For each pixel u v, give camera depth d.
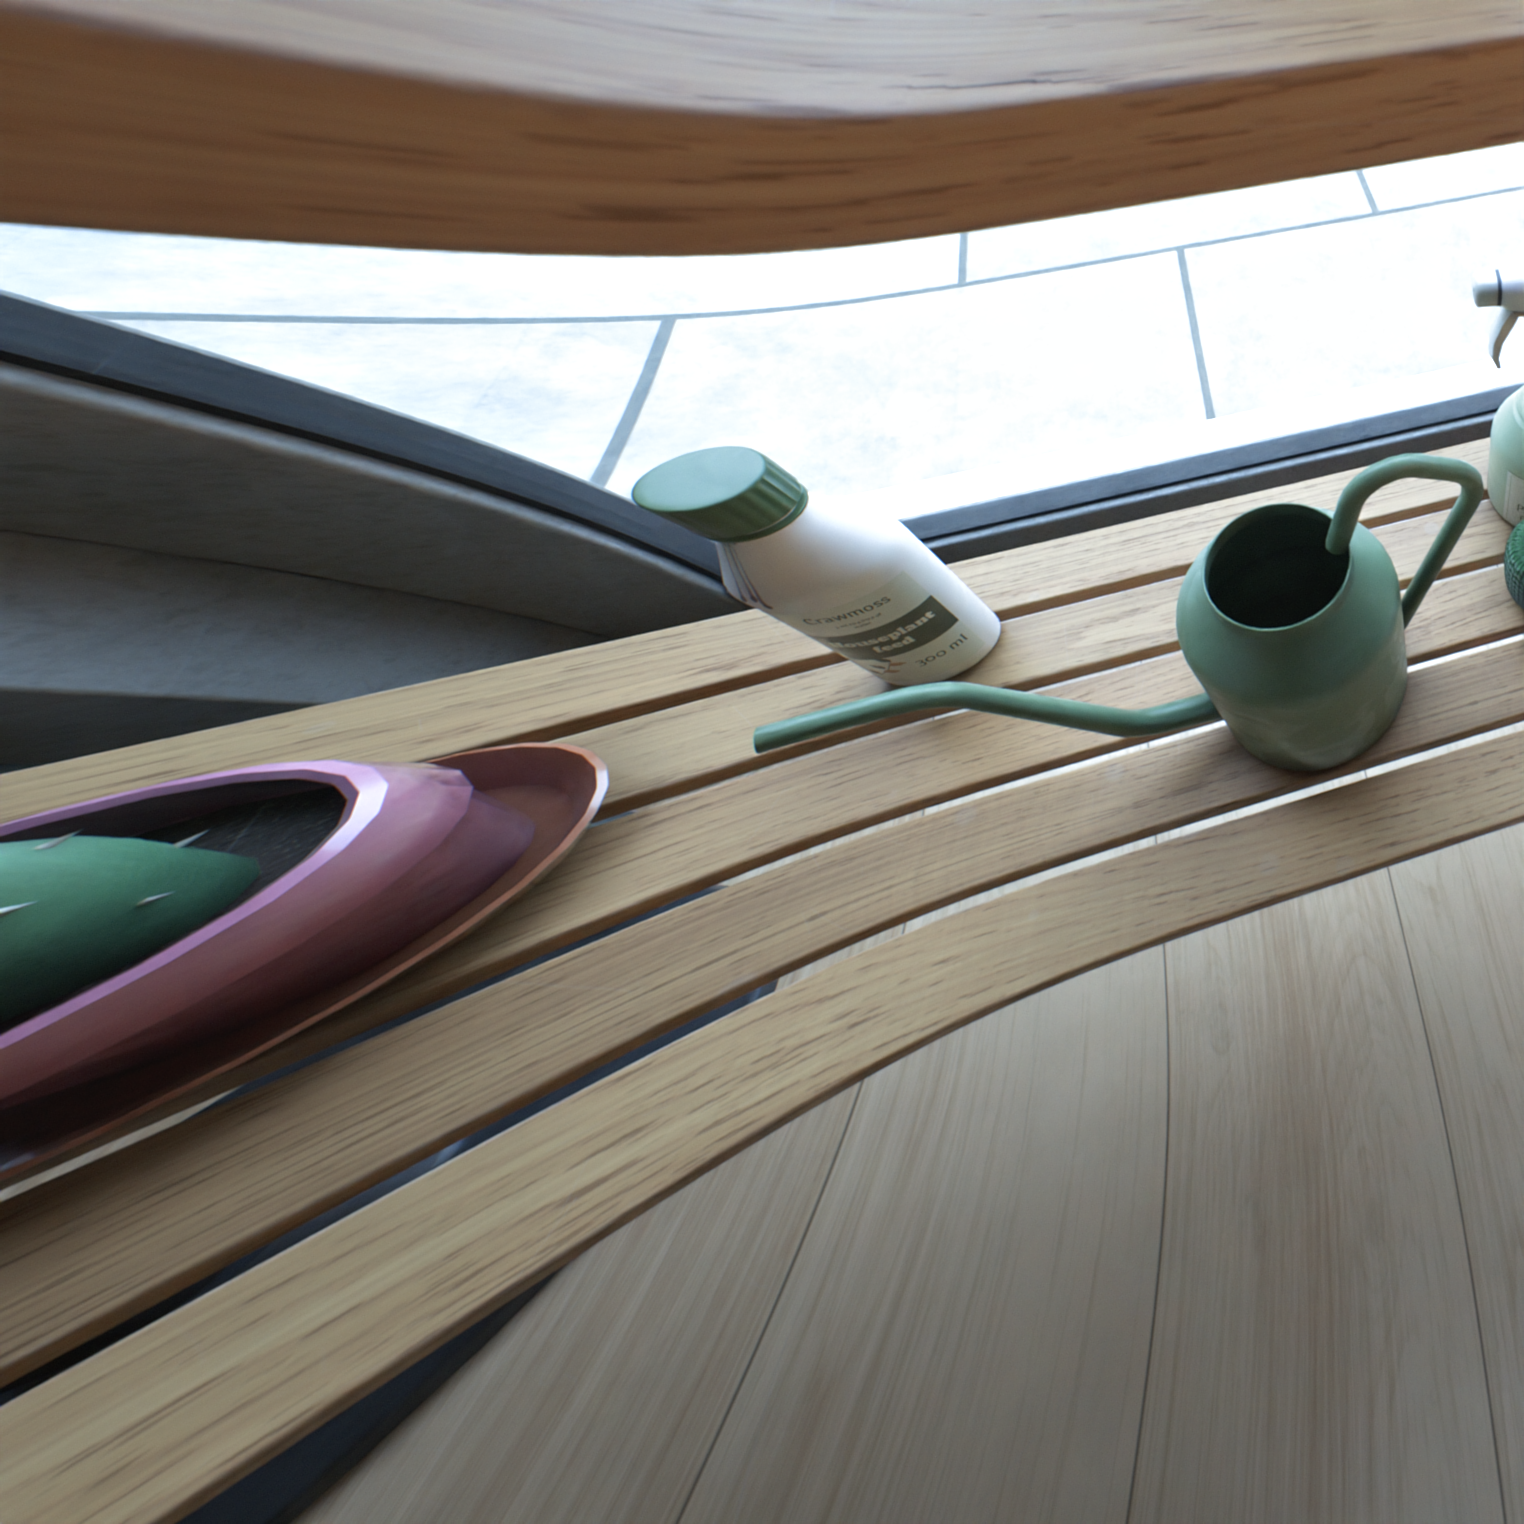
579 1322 0.631
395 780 0.435
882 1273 0.616
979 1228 0.618
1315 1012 0.668
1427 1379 0.580
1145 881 0.451
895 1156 0.639
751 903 0.454
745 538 0.386
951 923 0.442
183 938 0.410
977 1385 0.592
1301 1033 0.660
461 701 0.522
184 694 0.656
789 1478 0.592
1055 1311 0.599
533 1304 0.638
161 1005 0.413
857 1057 0.417
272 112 0.086
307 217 0.091
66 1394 0.413
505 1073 0.433
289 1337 0.408
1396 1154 0.622
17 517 0.635
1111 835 0.465
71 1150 0.449
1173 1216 0.611
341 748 0.513
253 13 0.086
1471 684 0.518
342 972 0.450
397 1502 0.617
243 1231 0.423
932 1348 0.600
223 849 0.443
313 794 0.452
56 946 0.409
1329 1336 0.587
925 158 0.092
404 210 0.091
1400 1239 0.603
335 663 0.692
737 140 0.088
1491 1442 0.573
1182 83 0.095
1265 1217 0.609
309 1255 0.417
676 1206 0.645
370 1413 0.620
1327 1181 0.616
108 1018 0.408
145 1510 0.397
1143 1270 0.602
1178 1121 0.634
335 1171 0.427
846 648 0.461
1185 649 0.407
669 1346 0.620
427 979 0.454
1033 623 0.540
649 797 0.491
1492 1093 0.640
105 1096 0.447
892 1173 0.635
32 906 0.403
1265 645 0.386
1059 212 0.102
